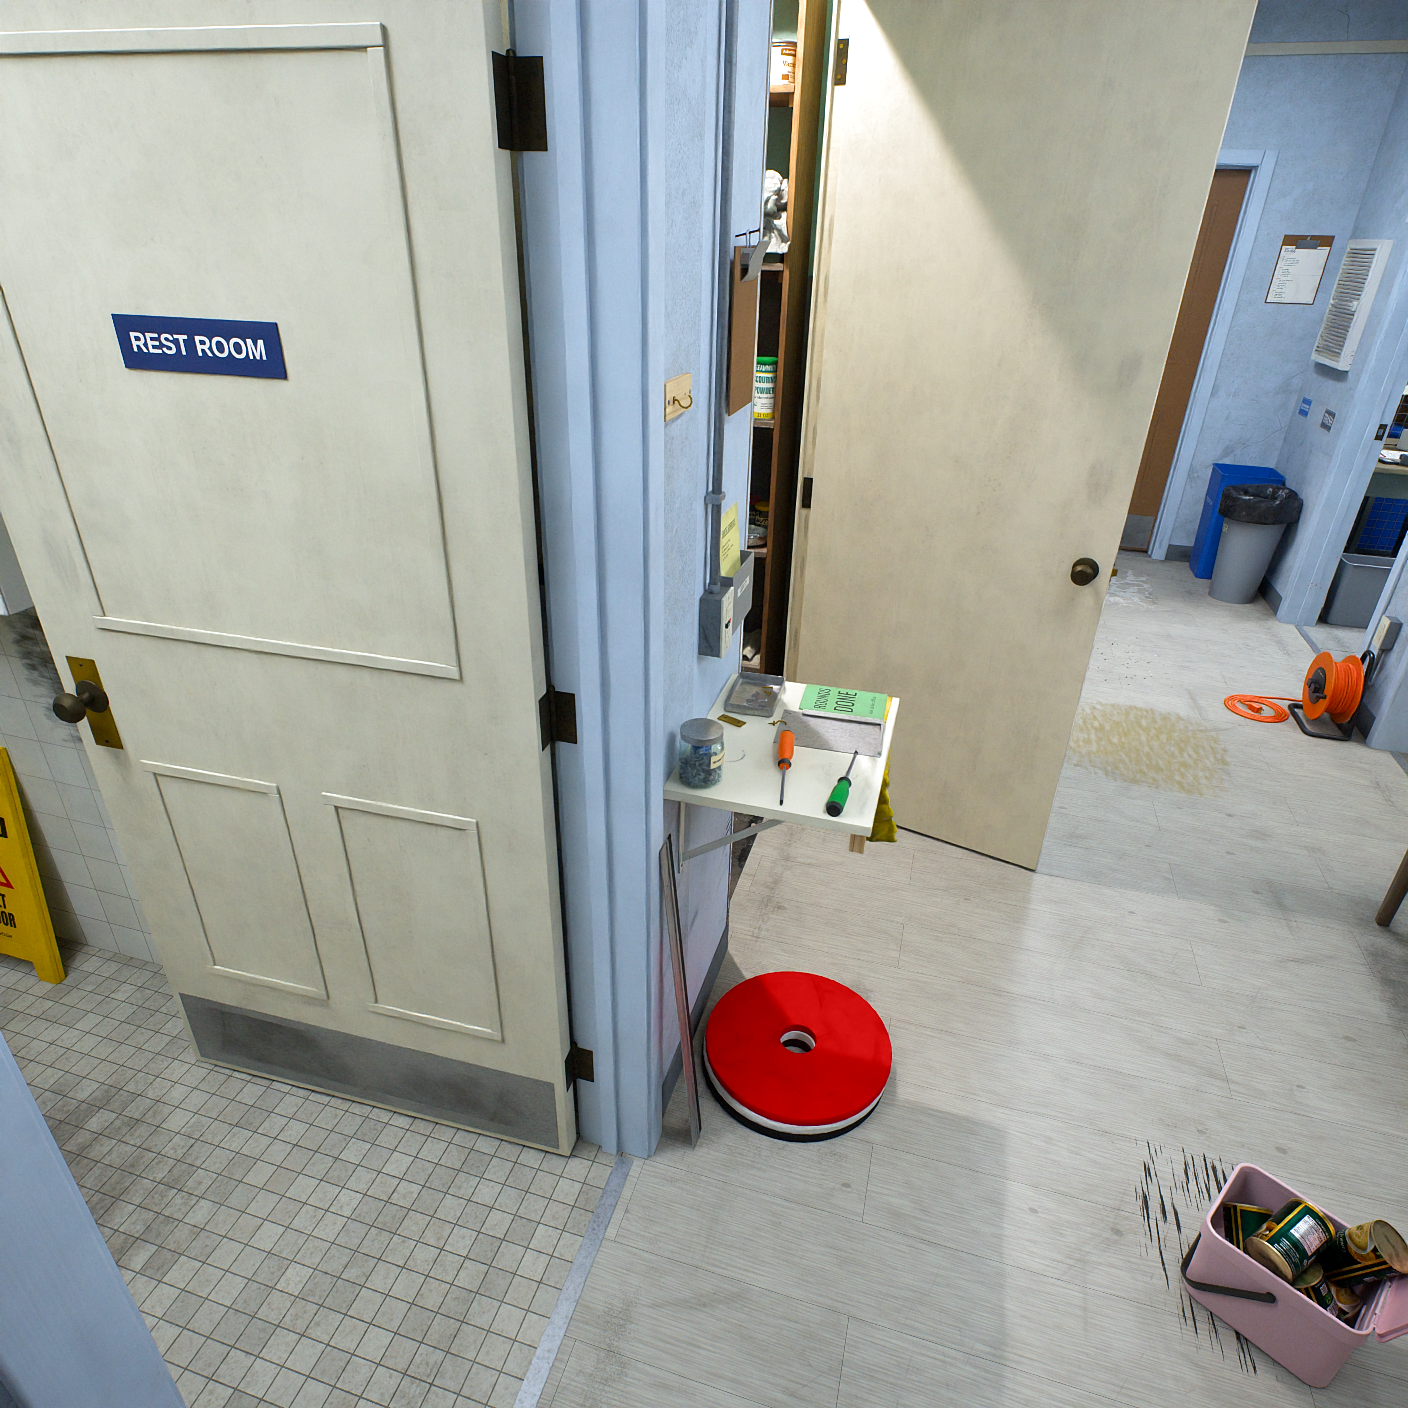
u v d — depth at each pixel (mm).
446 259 1074
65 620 1509
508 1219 1743
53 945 2226
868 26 2056
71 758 2030
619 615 1290
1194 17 1770
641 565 1245
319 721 1469
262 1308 1590
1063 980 2336
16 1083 439
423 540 1261
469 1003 1703
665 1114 1957
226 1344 1538
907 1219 1760
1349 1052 2149
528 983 1635
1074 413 2163
